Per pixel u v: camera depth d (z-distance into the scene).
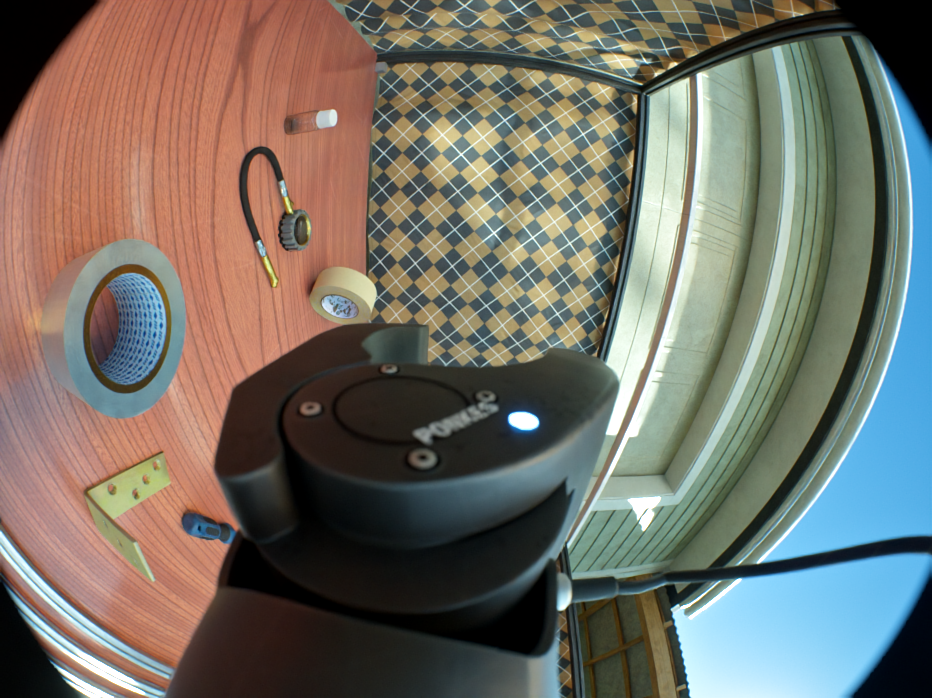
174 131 0.172
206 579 0.264
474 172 0.804
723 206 0.958
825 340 0.881
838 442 0.721
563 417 0.058
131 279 0.143
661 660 1.209
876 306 0.486
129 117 0.102
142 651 0.087
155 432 0.228
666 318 0.645
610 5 0.274
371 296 0.610
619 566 1.874
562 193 0.803
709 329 1.211
